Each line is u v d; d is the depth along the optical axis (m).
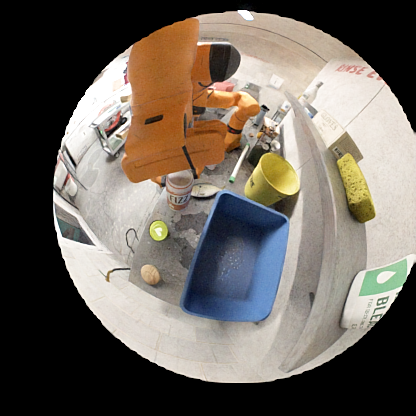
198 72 0.102
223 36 0.676
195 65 0.085
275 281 0.355
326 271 0.092
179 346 0.151
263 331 0.265
